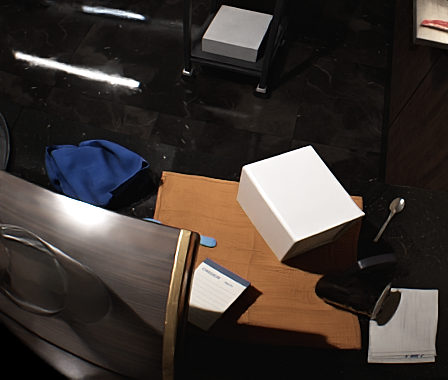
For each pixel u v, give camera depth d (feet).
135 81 6.435
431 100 5.182
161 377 0.852
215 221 2.628
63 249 1.084
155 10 7.579
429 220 3.058
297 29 8.186
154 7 7.623
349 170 6.449
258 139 6.397
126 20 7.221
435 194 3.227
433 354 2.239
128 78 6.429
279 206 2.217
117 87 6.252
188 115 6.325
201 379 1.282
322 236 2.408
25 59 5.945
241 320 2.177
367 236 2.853
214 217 2.646
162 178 2.719
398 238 2.897
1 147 2.341
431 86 5.325
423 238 2.941
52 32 6.515
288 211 2.211
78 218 1.195
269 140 6.438
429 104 5.212
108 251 1.157
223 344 2.007
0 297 0.747
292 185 2.333
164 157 2.836
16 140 2.454
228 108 6.619
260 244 2.607
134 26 7.182
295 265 2.567
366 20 8.858
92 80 6.178
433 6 4.411
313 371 2.018
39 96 5.619
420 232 2.971
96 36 6.779
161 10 7.619
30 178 2.314
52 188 2.346
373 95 7.569
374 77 7.858
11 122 2.527
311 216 2.230
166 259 1.218
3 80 5.503
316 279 2.532
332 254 2.691
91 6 7.199
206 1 8.084
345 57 8.010
